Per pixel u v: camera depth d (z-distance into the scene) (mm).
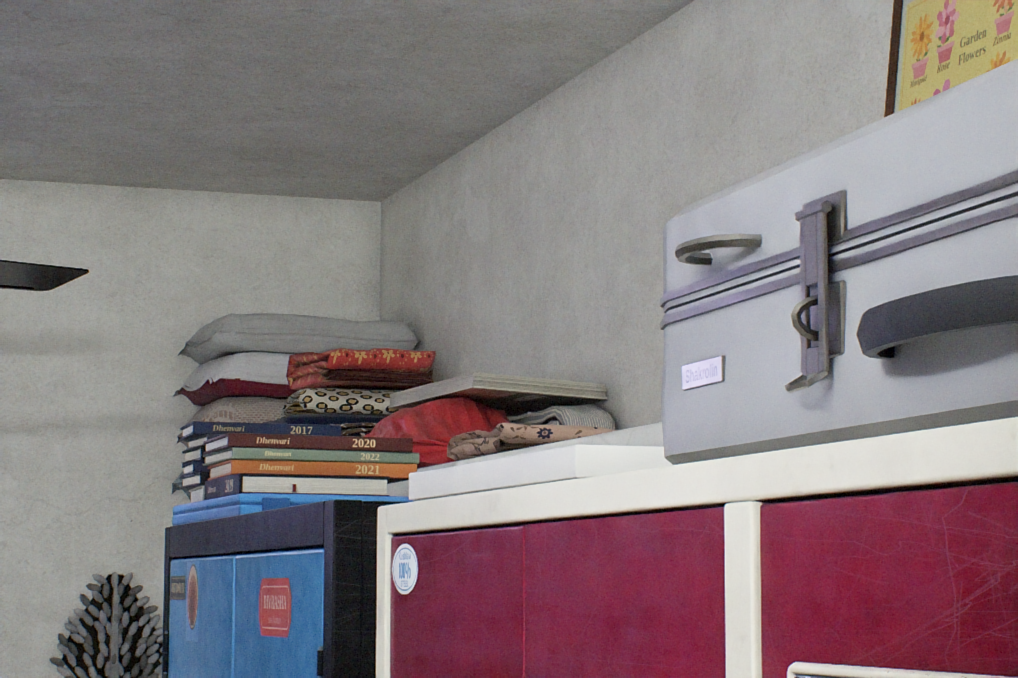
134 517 4232
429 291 4099
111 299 4265
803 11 2621
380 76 3377
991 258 959
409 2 2953
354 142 3873
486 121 3698
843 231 1096
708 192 2871
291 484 2551
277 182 4252
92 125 3736
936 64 2268
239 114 3648
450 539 1631
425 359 3864
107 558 4207
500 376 3106
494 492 1527
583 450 1443
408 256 4247
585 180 3317
